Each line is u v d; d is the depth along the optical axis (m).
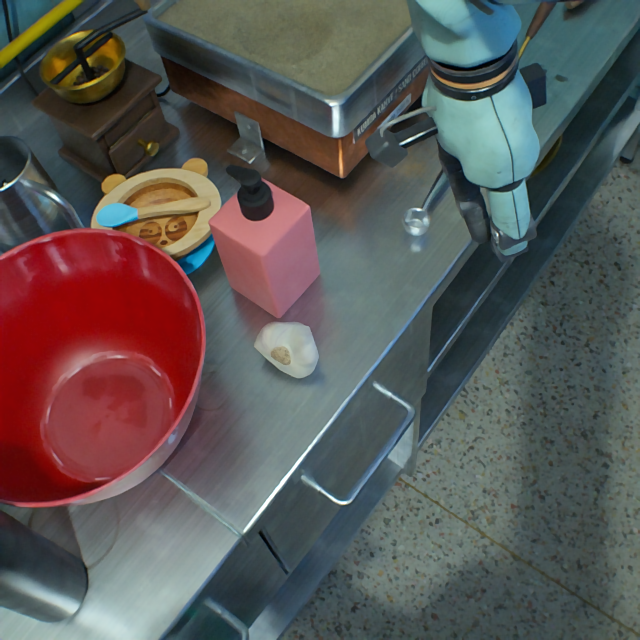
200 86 0.959
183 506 0.750
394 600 1.535
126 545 0.734
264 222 0.753
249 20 0.907
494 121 0.484
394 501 1.641
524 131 0.488
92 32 0.858
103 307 0.814
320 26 0.911
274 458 0.768
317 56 0.857
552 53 1.027
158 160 0.986
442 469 1.668
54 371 0.823
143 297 0.792
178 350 0.793
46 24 0.951
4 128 1.011
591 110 1.472
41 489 0.723
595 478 1.623
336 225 0.907
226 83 0.897
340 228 0.904
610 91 1.494
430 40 0.438
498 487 1.635
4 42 0.959
